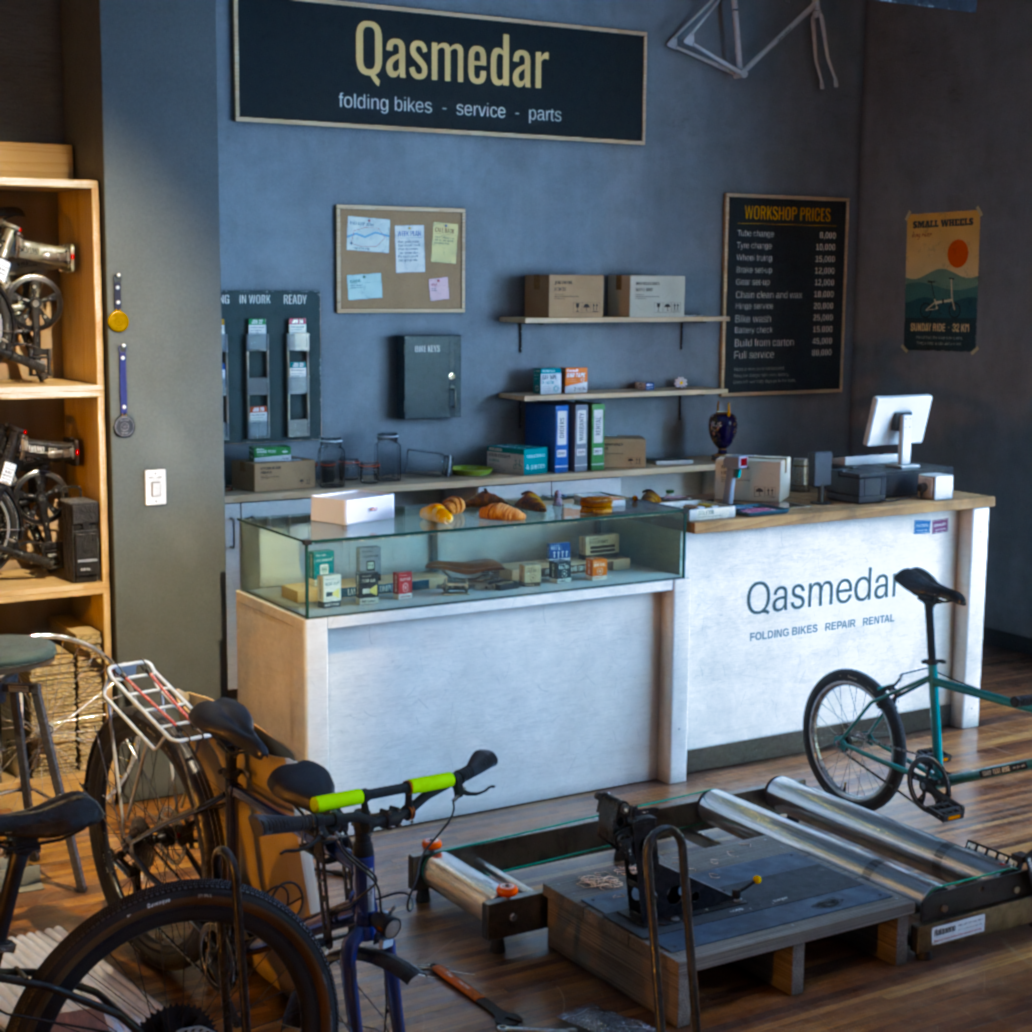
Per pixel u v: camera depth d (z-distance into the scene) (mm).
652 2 8065
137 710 4300
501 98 7680
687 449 8532
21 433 5506
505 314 7860
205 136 5560
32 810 2958
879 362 8866
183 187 5544
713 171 8389
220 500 5757
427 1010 4133
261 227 7165
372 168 7402
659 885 4228
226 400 7142
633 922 4236
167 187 5515
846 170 8847
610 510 5772
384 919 3536
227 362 7121
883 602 6533
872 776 6106
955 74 8270
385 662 5393
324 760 5244
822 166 8757
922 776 5370
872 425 6669
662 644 5966
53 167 5607
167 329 5578
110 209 5425
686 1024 4059
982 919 4562
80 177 5609
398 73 7391
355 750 5378
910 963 4442
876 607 6516
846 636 6452
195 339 5634
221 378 5701
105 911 3036
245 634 5578
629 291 7963
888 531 6497
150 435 5595
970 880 4712
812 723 5843
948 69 8307
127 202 5451
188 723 4173
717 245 8463
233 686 6997
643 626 5926
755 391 8697
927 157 8469
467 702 5579
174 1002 4166
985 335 8222
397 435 7402
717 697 6150
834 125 8763
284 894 4029
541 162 7855
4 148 5515
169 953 4296
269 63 7071
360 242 7405
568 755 5827
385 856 5223
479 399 7846
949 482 6574
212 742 4210
